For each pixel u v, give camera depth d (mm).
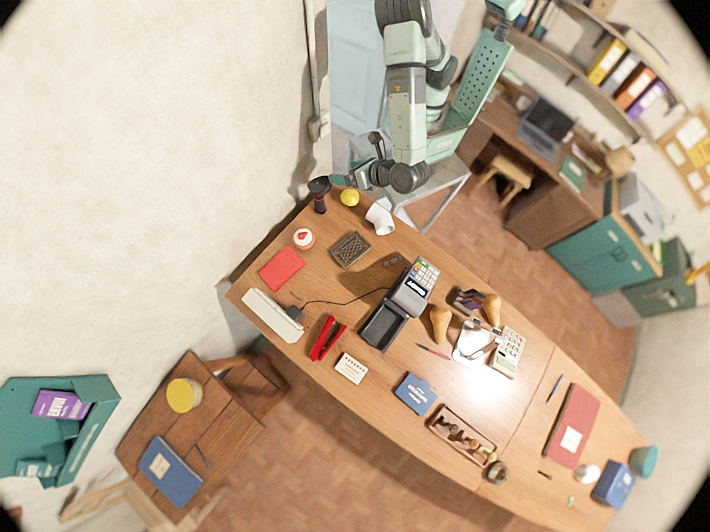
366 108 1757
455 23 851
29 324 223
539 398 632
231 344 1202
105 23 128
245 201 624
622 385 1422
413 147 414
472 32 1050
